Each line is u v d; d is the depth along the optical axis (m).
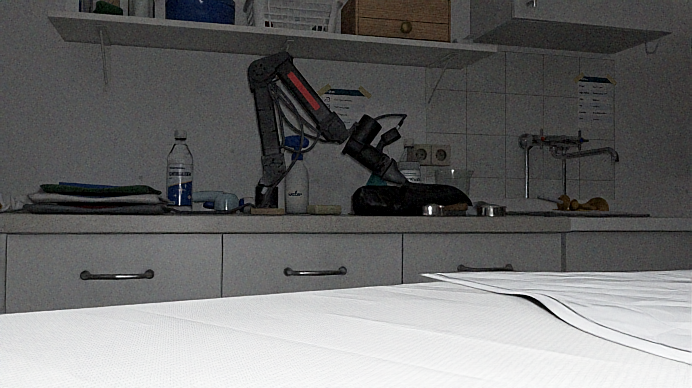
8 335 0.183
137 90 1.938
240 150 2.015
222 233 1.437
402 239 1.533
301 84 1.716
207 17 1.768
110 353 0.161
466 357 0.160
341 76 2.107
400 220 1.501
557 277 0.347
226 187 2.001
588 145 2.347
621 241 1.699
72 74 1.891
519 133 2.274
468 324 0.206
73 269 1.336
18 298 1.307
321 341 0.178
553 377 0.142
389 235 1.519
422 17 1.930
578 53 2.345
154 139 1.947
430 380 0.138
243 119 2.019
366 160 1.718
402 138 2.158
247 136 2.021
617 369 0.149
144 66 1.945
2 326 0.196
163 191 1.951
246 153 2.019
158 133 1.951
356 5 1.884
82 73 1.898
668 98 2.444
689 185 2.460
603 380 0.140
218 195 1.819
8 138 1.842
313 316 0.219
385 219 1.491
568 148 2.308
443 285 0.312
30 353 0.161
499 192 2.248
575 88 2.338
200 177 1.981
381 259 1.512
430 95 2.184
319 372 0.144
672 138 2.444
